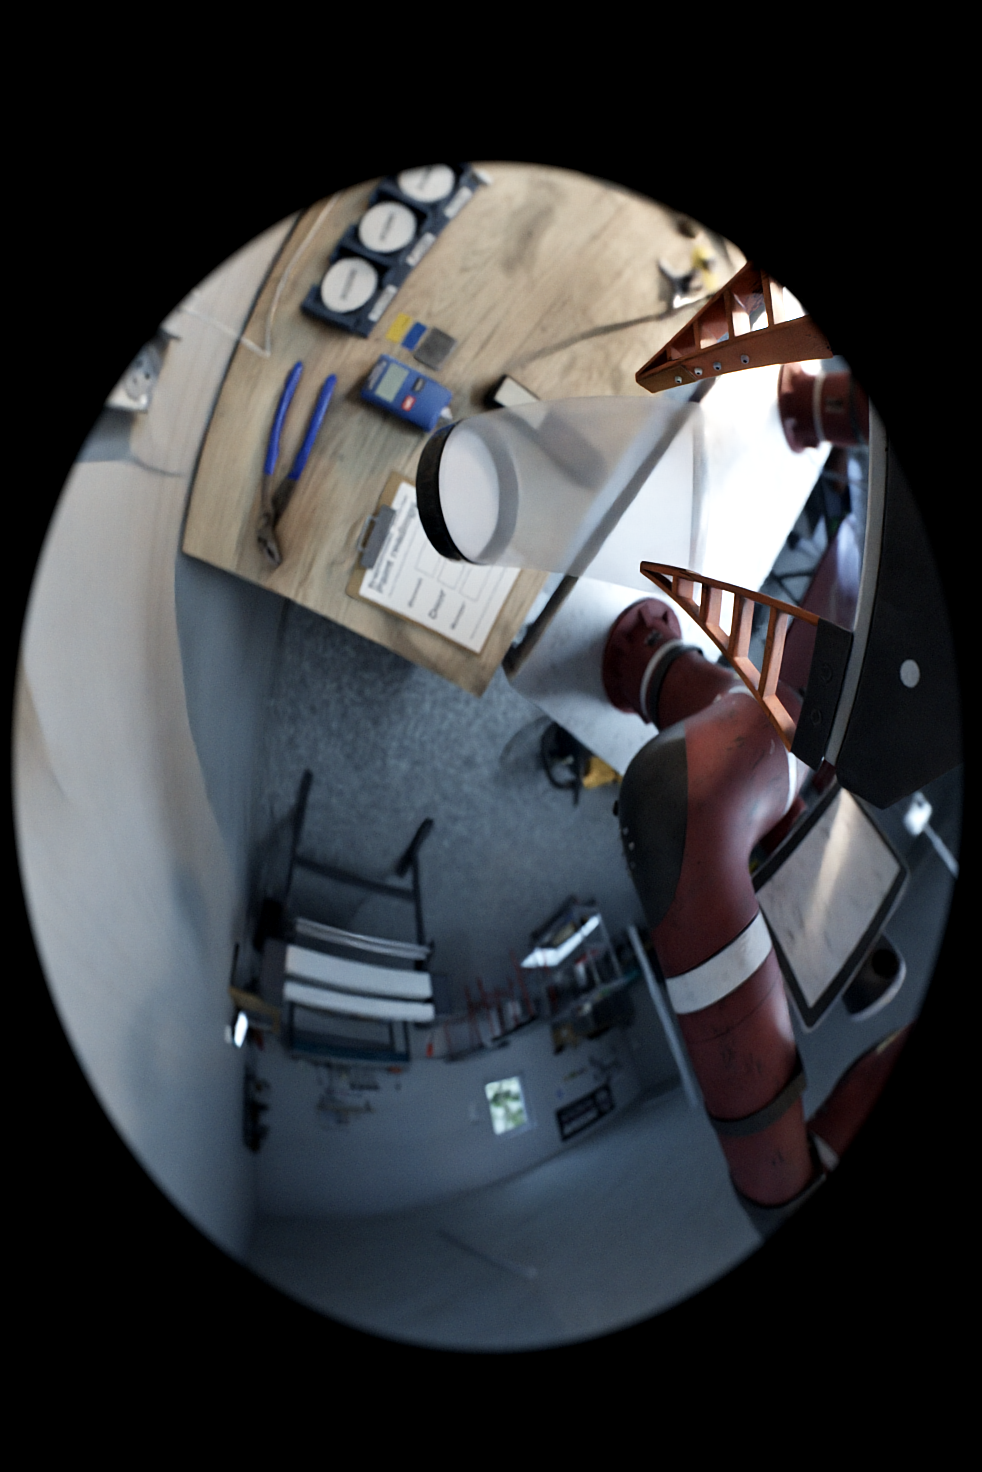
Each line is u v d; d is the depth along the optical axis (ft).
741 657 0.288
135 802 0.967
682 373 0.205
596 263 0.531
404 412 0.869
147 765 1.076
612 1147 8.090
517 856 7.846
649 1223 2.512
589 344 0.818
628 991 20.808
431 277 0.553
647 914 0.771
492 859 7.670
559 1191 5.868
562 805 7.203
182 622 1.162
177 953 1.597
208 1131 1.558
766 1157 0.241
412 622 1.476
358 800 5.776
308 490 0.994
